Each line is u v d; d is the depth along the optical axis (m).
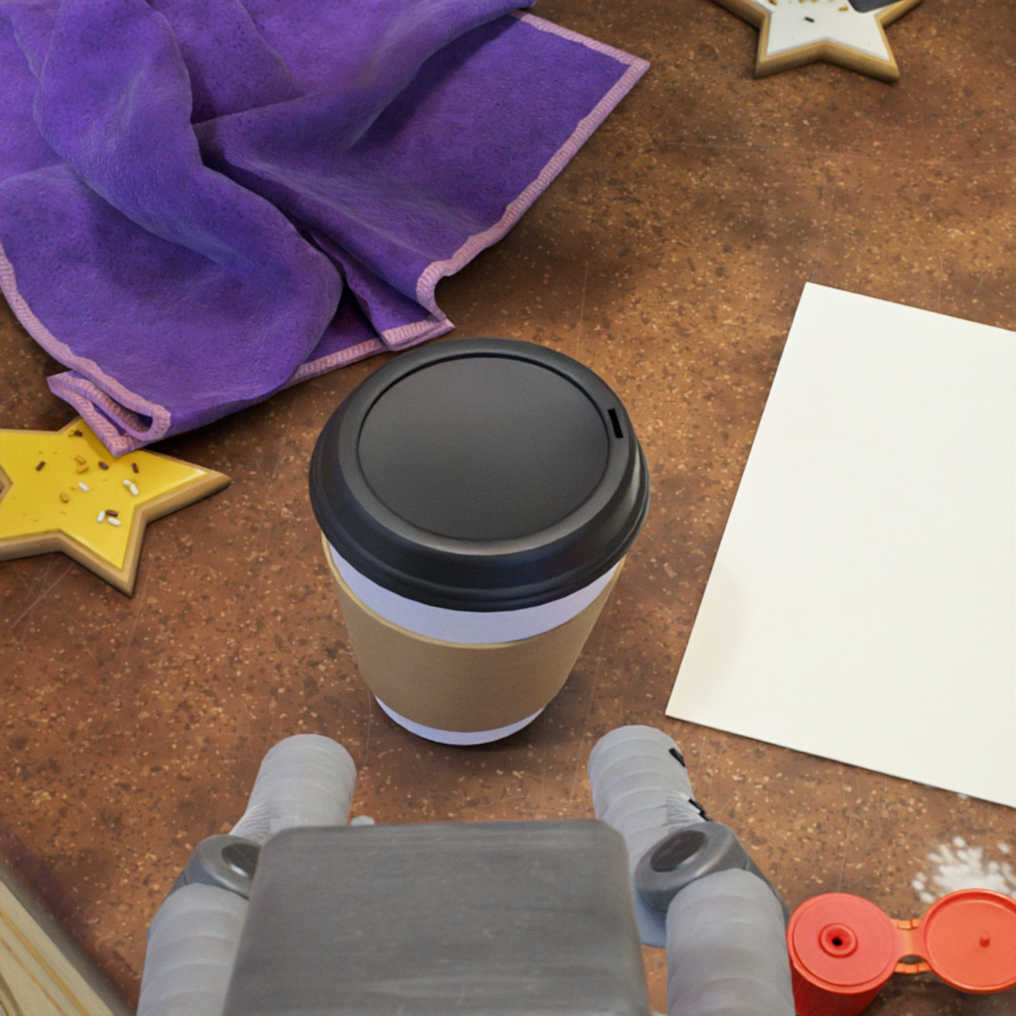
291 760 0.287
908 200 0.579
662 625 0.493
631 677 0.484
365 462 0.390
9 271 0.533
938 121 0.598
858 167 0.586
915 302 0.557
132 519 0.493
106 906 0.444
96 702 0.472
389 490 0.386
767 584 0.500
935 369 0.542
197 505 0.505
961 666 0.489
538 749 0.472
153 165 0.523
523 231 0.564
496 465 0.390
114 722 0.470
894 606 0.498
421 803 0.462
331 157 0.566
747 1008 0.216
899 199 0.579
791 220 0.572
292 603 0.491
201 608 0.488
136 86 0.531
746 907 0.236
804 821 0.465
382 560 0.384
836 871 0.459
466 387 0.400
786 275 0.560
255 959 0.157
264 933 0.161
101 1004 0.607
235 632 0.485
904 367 0.542
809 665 0.487
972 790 0.470
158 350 0.522
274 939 0.159
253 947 0.159
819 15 0.609
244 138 0.540
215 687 0.476
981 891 0.430
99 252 0.546
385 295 0.532
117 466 0.500
